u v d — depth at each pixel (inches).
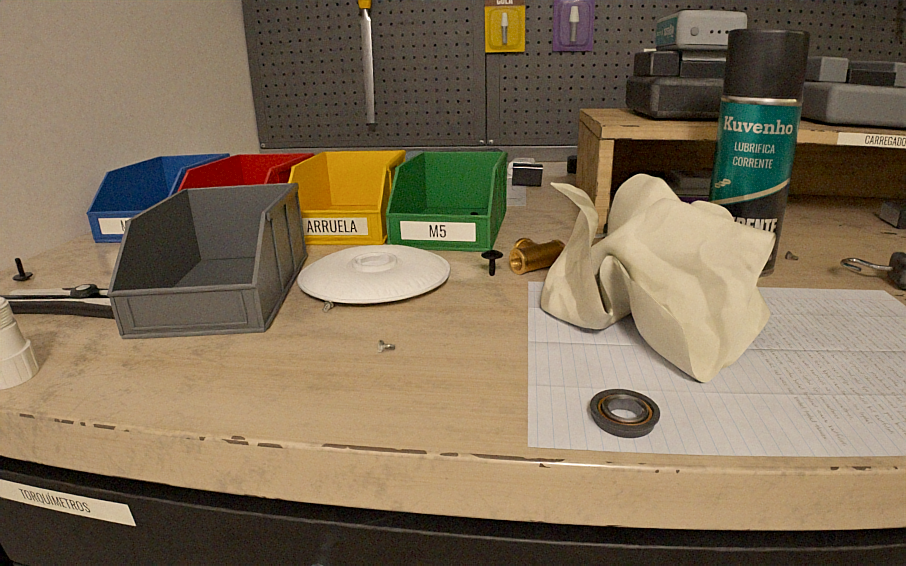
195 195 18.90
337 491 10.37
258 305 14.14
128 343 14.00
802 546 9.38
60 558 12.62
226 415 10.95
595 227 13.00
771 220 16.57
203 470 10.68
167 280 17.00
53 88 22.22
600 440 9.90
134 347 13.79
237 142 38.85
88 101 24.44
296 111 40.43
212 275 18.32
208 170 24.18
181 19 31.24
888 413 10.11
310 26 37.89
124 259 14.38
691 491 9.31
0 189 19.87
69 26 22.73
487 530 10.25
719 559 9.62
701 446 9.61
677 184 23.36
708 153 28.32
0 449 11.56
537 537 10.05
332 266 17.12
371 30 37.51
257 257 14.32
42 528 12.21
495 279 17.74
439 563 10.53
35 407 11.11
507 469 9.62
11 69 19.85
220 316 14.17
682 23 20.65
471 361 12.79
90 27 24.06
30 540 12.56
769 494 9.14
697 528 9.64
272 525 10.75
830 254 19.31
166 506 11.02
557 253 18.28
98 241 23.04
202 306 14.02
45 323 15.25
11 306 15.74
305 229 21.51
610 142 20.66
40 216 22.04
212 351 13.54
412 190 23.82
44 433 11.04
